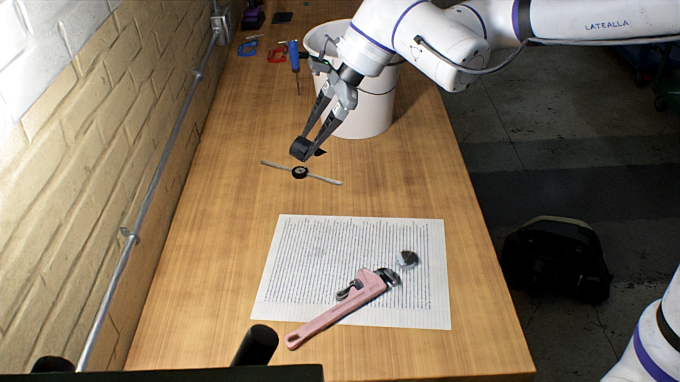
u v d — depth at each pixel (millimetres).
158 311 1082
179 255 1207
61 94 819
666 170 2802
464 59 829
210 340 1020
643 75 3439
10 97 689
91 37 928
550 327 2071
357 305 1053
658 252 2347
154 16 1257
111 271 963
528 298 2189
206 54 1656
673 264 2287
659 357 703
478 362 952
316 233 1240
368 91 1437
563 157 2940
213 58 1831
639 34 735
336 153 1491
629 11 713
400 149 1490
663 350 703
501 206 2647
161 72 1290
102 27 974
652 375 721
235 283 1132
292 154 1060
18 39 711
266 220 1285
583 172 2826
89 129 906
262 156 1499
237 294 1107
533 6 834
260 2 2455
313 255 1184
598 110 3308
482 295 1071
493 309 1042
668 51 3030
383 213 1283
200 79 1549
